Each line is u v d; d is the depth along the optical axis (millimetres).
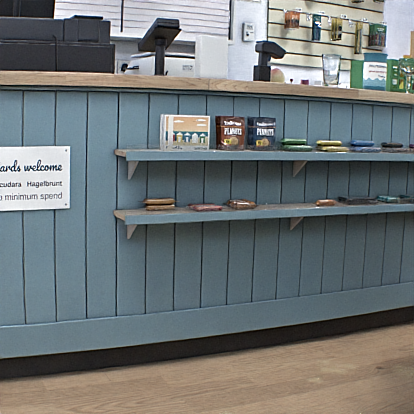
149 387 1979
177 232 2100
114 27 3861
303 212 2149
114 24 3858
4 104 1807
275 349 2345
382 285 2514
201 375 2090
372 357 2273
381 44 4840
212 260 2169
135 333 2075
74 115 1902
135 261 2052
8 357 1903
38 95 1847
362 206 2255
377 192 2435
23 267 1912
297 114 2233
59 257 1943
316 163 2295
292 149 2142
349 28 4850
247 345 2340
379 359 2253
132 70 2446
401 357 2270
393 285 2527
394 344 2406
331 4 4766
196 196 2111
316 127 2274
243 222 2200
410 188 2508
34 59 1981
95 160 1950
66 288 1965
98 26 2084
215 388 1992
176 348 2217
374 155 2247
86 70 2059
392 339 2462
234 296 2226
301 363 2214
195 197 2110
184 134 1973
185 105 2050
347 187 2369
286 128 2222
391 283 2534
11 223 1865
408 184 2500
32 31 1993
